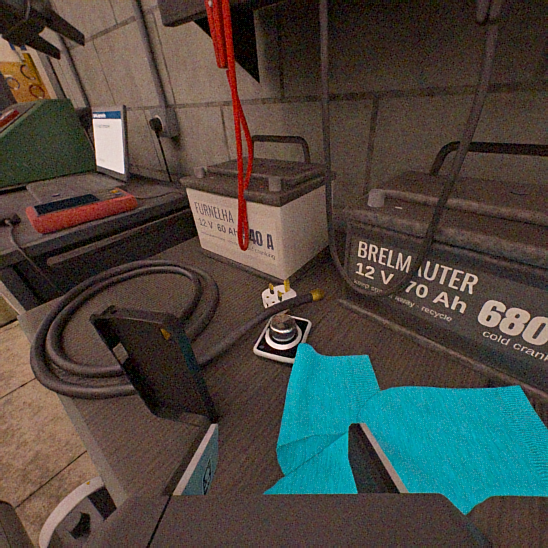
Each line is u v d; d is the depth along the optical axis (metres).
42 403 1.216
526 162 0.397
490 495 0.211
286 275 0.452
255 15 0.548
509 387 0.280
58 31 0.460
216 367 0.329
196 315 0.411
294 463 0.236
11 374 1.361
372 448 0.114
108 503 0.743
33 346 0.357
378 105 0.484
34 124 0.913
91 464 0.996
